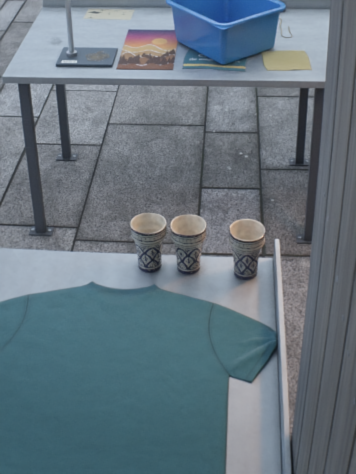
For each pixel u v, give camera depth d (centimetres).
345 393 84.0
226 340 176.5
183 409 158.9
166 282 195.8
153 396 162.3
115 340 177.5
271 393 162.4
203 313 184.7
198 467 145.6
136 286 194.7
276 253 195.1
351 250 85.0
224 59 303.2
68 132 390.8
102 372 168.8
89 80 300.2
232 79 295.2
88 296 191.1
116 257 205.1
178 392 163.1
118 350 174.7
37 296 191.3
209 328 180.2
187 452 148.9
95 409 159.4
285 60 308.4
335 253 97.7
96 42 328.8
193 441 151.3
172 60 310.6
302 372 132.4
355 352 79.1
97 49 319.6
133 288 193.6
